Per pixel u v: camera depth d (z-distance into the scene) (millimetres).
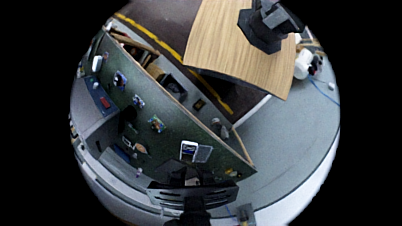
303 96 488
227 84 950
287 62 195
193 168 381
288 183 252
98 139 116
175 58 788
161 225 194
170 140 295
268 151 576
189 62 215
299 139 378
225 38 181
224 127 1018
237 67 224
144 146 286
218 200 89
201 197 84
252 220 201
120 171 336
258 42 171
